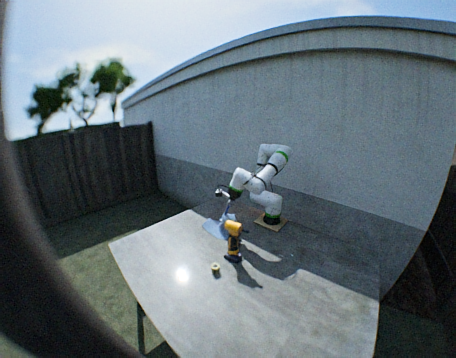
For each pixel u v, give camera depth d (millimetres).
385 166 973
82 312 250
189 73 2115
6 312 82
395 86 745
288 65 1279
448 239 955
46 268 189
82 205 2658
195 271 902
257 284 818
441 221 1200
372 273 766
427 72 516
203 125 2284
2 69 85
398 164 892
